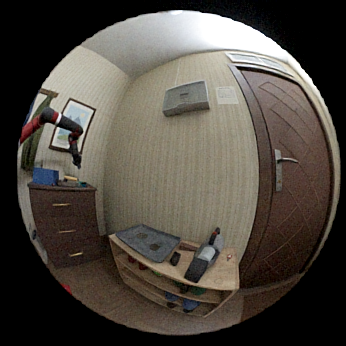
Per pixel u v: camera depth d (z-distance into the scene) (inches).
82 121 25.75
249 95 16.13
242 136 17.68
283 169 13.61
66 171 22.38
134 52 21.57
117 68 30.00
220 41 12.72
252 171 16.38
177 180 23.17
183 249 16.23
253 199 15.71
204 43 17.00
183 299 8.91
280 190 13.40
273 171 14.90
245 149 17.30
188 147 22.82
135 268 13.72
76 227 16.43
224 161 19.10
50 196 9.77
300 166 10.80
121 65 29.06
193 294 7.90
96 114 31.84
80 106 21.97
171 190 23.57
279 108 13.21
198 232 19.68
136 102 35.96
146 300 9.60
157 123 27.94
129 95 41.57
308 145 8.73
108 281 11.97
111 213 35.08
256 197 15.46
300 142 10.53
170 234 21.24
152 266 10.78
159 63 34.06
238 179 17.54
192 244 18.50
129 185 30.35
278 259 9.06
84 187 22.61
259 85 15.38
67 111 16.62
